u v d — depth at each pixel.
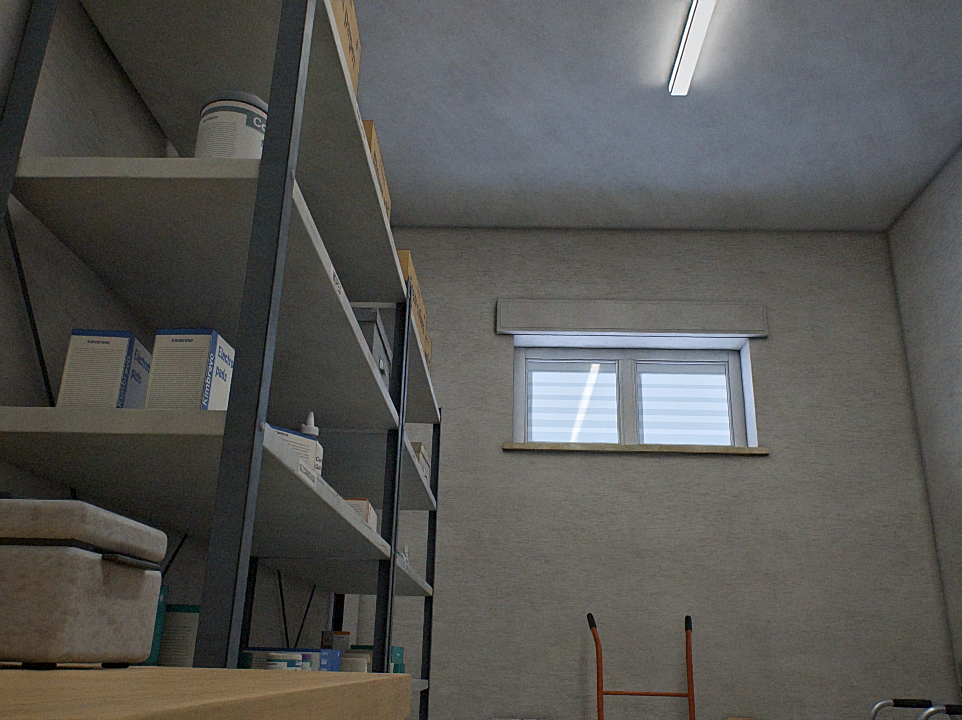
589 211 4.307
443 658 3.754
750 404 4.183
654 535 3.915
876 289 4.311
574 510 3.965
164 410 0.931
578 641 3.764
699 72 3.277
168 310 1.437
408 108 3.540
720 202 4.190
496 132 3.684
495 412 4.141
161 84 1.423
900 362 4.173
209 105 1.192
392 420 2.065
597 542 3.911
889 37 3.069
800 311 4.281
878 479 3.976
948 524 3.752
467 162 3.912
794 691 3.668
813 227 4.402
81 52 1.304
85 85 1.318
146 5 1.250
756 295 4.318
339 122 1.511
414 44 3.170
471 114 3.567
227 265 1.264
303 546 1.835
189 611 1.059
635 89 3.384
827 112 3.491
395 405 2.175
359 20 3.058
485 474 4.036
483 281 4.387
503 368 4.219
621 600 3.819
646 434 4.283
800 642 3.737
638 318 4.239
